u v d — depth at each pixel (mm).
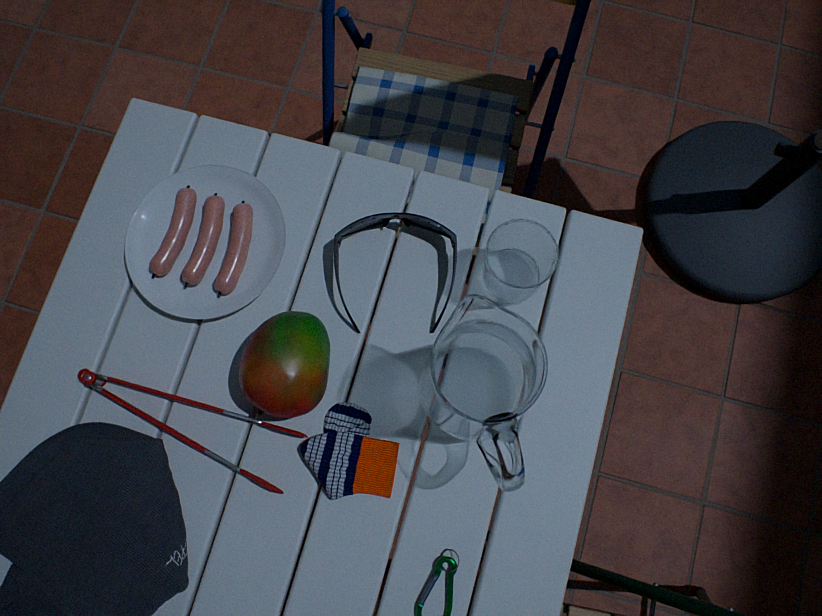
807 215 1491
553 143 1608
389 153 1035
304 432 733
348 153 812
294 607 690
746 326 1499
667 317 1505
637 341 1493
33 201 1579
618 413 1454
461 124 1111
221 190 791
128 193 800
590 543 1391
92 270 778
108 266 779
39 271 1536
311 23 1691
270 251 770
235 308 746
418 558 702
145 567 657
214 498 717
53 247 1550
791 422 1448
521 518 711
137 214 774
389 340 757
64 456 720
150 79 1653
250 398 676
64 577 668
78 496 696
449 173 1036
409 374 748
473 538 706
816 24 1686
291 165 808
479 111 1118
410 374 748
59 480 697
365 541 706
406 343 756
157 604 658
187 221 764
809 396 1461
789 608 1357
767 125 1619
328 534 708
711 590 1367
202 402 741
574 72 1654
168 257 752
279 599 693
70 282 774
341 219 791
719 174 1504
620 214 1564
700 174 1513
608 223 789
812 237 1485
